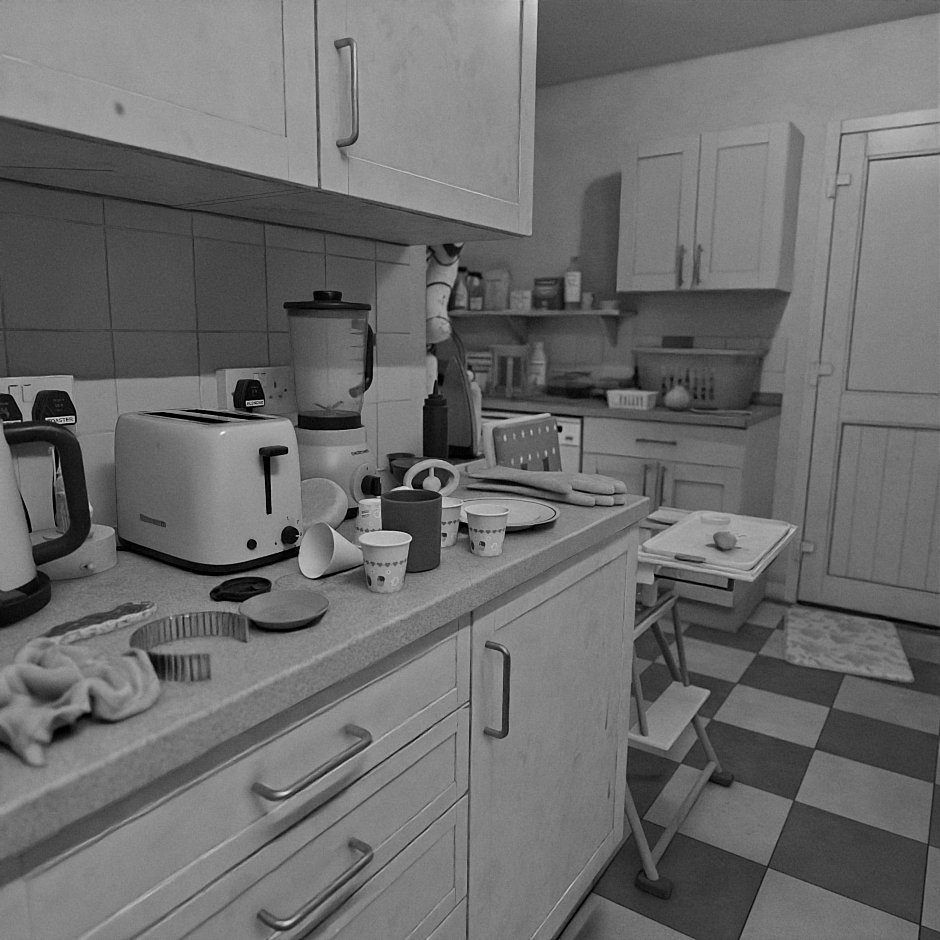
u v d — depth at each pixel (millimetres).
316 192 1053
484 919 1110
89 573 952
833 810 1948
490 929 1136
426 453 1610
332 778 789
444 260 2702
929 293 3019
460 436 2095
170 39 828
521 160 1455
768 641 3020
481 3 1298
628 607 1473
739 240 3100
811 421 3313
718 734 2312
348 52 1051
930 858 1773
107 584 921
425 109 1204
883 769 2135
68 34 739
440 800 971
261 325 1368
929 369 3055
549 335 3966
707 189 3134
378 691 843
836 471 3289
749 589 3239
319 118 1018
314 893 789
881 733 2329
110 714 593
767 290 3174
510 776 1136
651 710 1846
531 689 1163
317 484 1132
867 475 3235
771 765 2148
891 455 3174
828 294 3205
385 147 1135
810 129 3156
